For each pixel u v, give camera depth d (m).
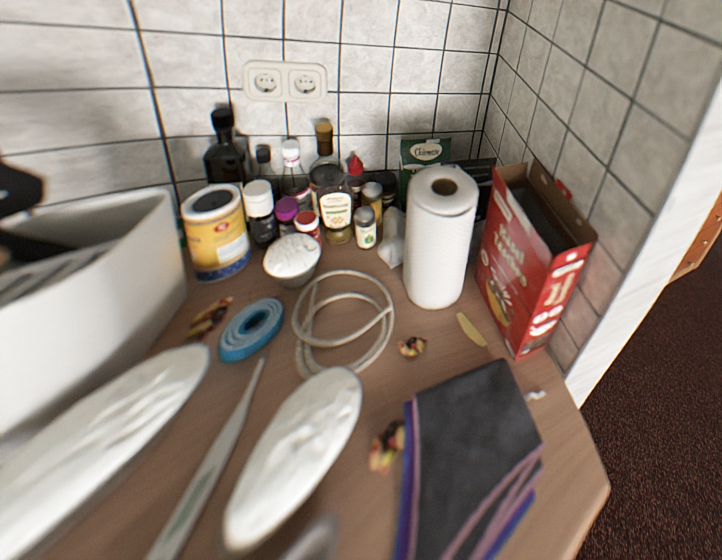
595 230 0.420
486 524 0.296
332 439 0.286
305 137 0.571
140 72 0.402
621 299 0.385
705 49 0.306
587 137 0.449
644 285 0.405
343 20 0.540
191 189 0.486
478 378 0.399
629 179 0.377
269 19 0.473
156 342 0.366
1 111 0.373
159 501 0.297
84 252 0.290
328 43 0.540
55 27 0.360
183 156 0.463
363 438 0.328
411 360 0.411
